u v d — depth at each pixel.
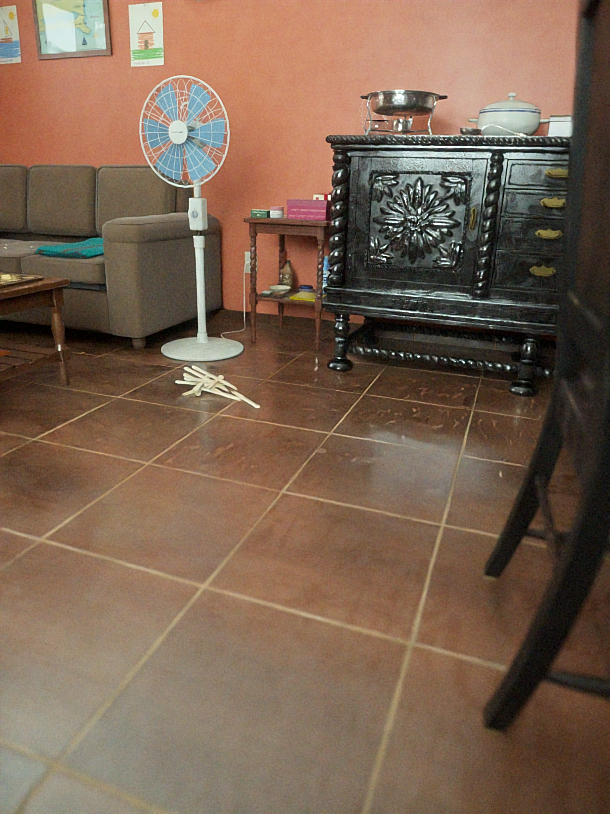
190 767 0.800
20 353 2.162
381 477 1.629
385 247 2.377
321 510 1.455
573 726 0.876
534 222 2.152
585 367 2.721
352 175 2.329
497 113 2.318
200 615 1.087
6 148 3.613
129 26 3.082
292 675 0.959
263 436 1.874
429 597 1.153
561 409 0.979
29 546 1.276
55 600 1.114
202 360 2.634
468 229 2.244
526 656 0.801
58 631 1.037
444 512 1.463
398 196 2.301
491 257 2.249
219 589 1.160
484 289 2.270
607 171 0.737
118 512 1.419
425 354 2.435
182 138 2.350
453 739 0.852
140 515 1.409
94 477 1.583
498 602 1.144
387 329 2.977
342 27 2.727
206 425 1.946
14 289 1.934
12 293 1.927
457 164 2.181
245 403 2.150
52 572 1.193
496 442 1.877
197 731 0.854
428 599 1.147
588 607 1.134
